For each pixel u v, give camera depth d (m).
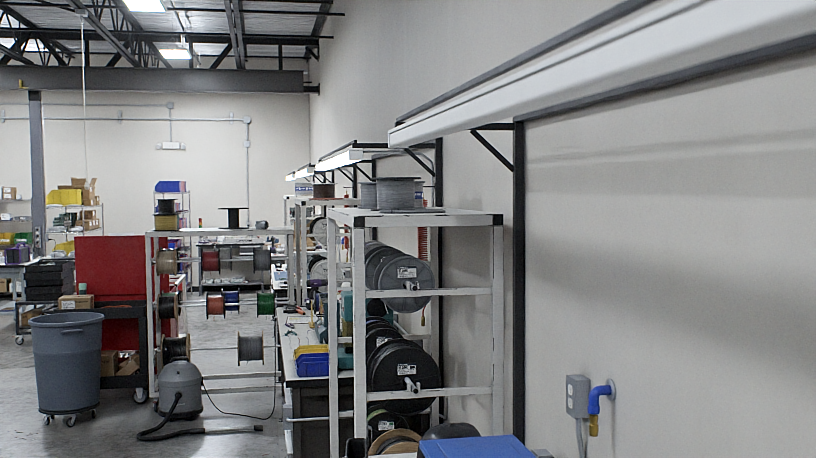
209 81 11.620
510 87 1.407
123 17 10.292
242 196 14.315
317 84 12.482
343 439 4.134
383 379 2.999
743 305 1.541
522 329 2.820
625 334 2.044
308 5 10.149
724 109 1.592
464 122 1.739
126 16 10.441
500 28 3.048
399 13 5.198
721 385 1.620
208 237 14.245
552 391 2.568
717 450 1.639
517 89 1.369
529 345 2.782
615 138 2.081
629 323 2.021
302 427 4.092
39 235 11.416
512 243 2.949
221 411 6.525
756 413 1.507
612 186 2.104
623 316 2.054
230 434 5.969
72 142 13.739
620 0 2.039
